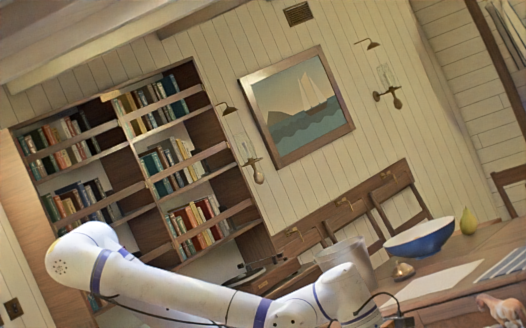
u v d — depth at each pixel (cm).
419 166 865.4
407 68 886.0
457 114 914.4
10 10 344.8
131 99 668.0
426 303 473.0
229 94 751.6
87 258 355.9
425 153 874.3
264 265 714.7
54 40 489.6
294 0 817.9
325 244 764.4
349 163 813.3
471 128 916.7
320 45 819.8
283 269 673.4
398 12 896.3
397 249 541.3
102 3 452.0
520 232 517.9
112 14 472.5
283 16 805.9
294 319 343.7
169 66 688.1
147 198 657.0
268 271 670.8
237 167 706.1
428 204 861.1
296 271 682.3
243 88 757.9
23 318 608.6
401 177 837.7
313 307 355.3
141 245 667.4
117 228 662.4
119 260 357.1
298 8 816.8
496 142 909.3
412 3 908.6
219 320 351.9
